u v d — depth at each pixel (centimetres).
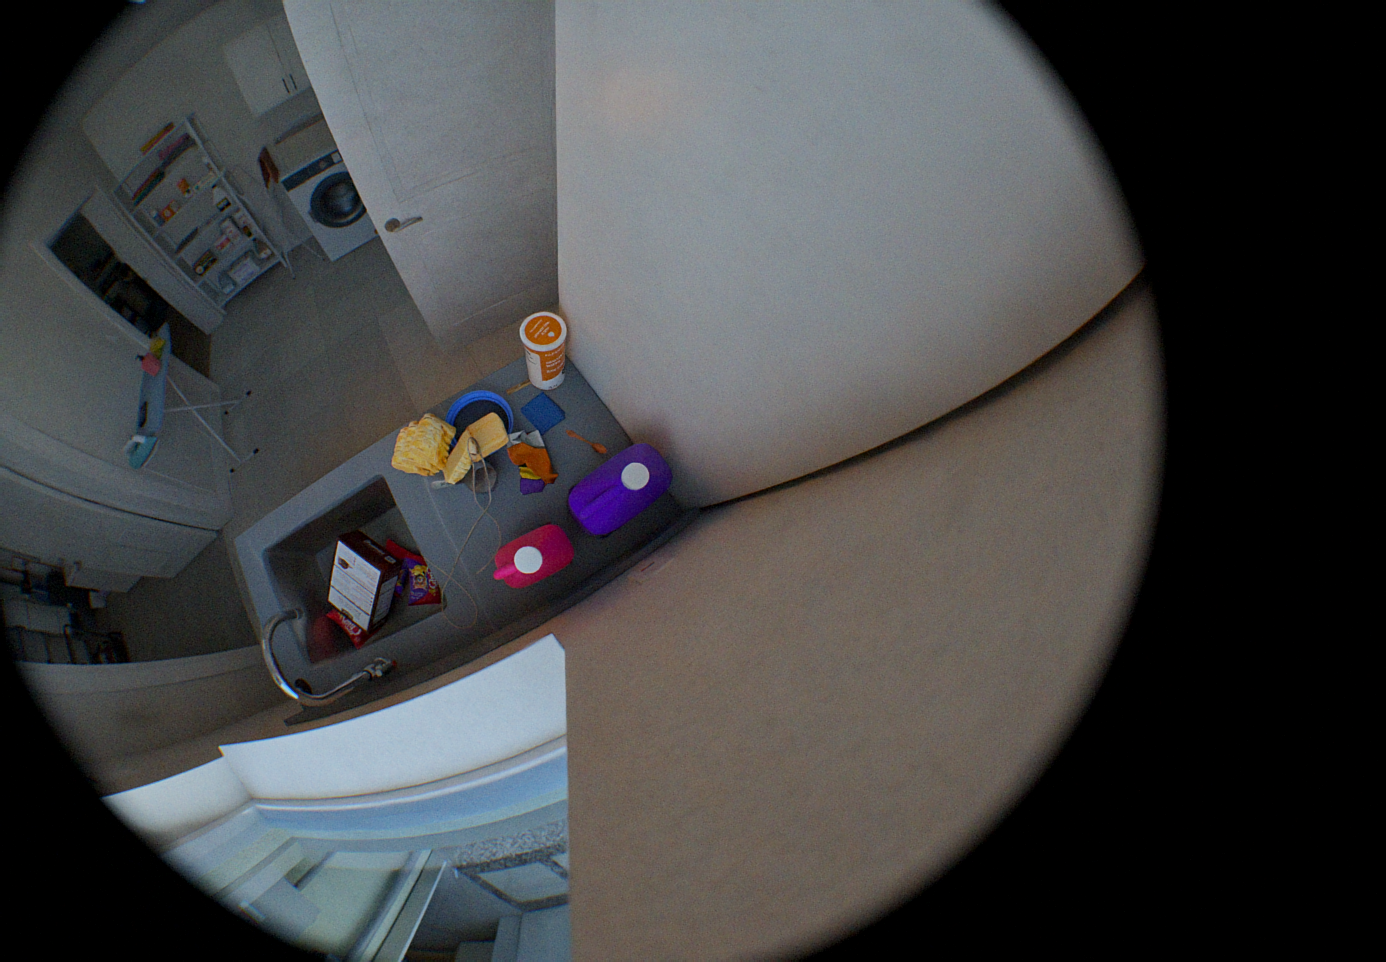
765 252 25.9
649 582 47.0
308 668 60.1
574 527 78.2
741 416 42.7
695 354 45.0
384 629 90.7
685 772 8.9
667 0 12.9
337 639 80.8
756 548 31.1
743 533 38.7
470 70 69.2
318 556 98.8
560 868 73.7
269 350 207.1
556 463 84.1
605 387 83.5
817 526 24.4
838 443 28.7
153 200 101.4
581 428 87.5
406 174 93.8
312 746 27.7
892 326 17.9
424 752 30.4
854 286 19.5
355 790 24.9
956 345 13.0
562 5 19.7
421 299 151.2
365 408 187.9
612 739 14.5
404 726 32.1
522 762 29.0
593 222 47.4
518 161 112.7
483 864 72.9
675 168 28.3
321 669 60.6
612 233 45.2
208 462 153.6
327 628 80.2
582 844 6.2
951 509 10.4
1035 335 6.2
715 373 43.2
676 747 11.0
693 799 6.9
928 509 12.5
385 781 27.0
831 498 26.9
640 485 53.1
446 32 52.9
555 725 33.5
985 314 9.8
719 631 20.7
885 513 16.7
